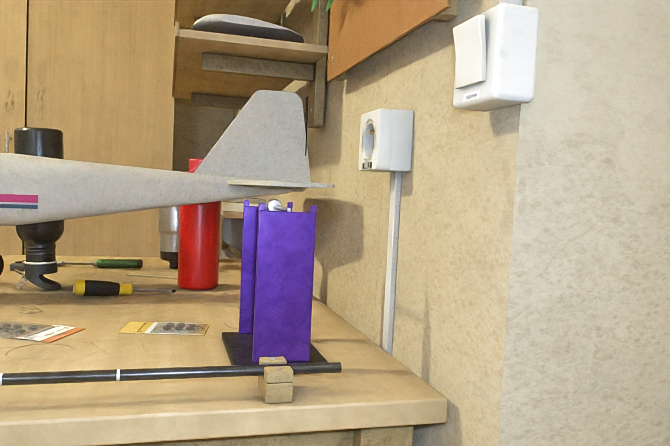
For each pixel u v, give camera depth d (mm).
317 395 547
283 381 521
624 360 521
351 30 820
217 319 836
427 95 648
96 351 652
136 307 889
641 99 507
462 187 565
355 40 801
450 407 575
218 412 498
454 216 579
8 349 643
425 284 638
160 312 863
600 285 508
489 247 515
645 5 501
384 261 759
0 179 851
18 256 1383
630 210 512
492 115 517
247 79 1221
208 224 1051
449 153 593
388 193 753
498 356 496
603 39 492
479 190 534
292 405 518
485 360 515
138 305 904
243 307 727
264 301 609
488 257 516
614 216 507
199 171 963
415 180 673
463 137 566
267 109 985
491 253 511
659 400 534
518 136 477
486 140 525
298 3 1328
